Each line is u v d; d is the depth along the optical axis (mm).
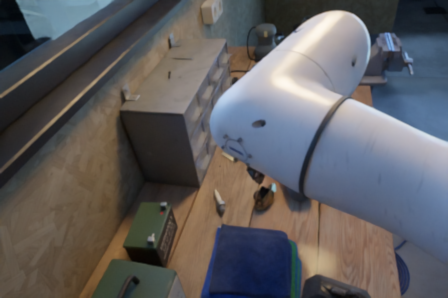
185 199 845
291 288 626
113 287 557
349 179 267
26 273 548
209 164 933
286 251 669
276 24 2680
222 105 335
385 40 1138
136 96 791
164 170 858
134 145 824
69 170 628
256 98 315
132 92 824
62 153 607
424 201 241
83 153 663
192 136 784
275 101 306
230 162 934
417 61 3026
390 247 684
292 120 292
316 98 298
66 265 640
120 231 789
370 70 1168
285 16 2622
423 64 2974
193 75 848
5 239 504
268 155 308
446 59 2997
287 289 612
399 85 2756
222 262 663
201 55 935
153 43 908
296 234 731
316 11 2542
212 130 351
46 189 576
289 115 295
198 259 710
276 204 802
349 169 266
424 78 2796
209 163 934
